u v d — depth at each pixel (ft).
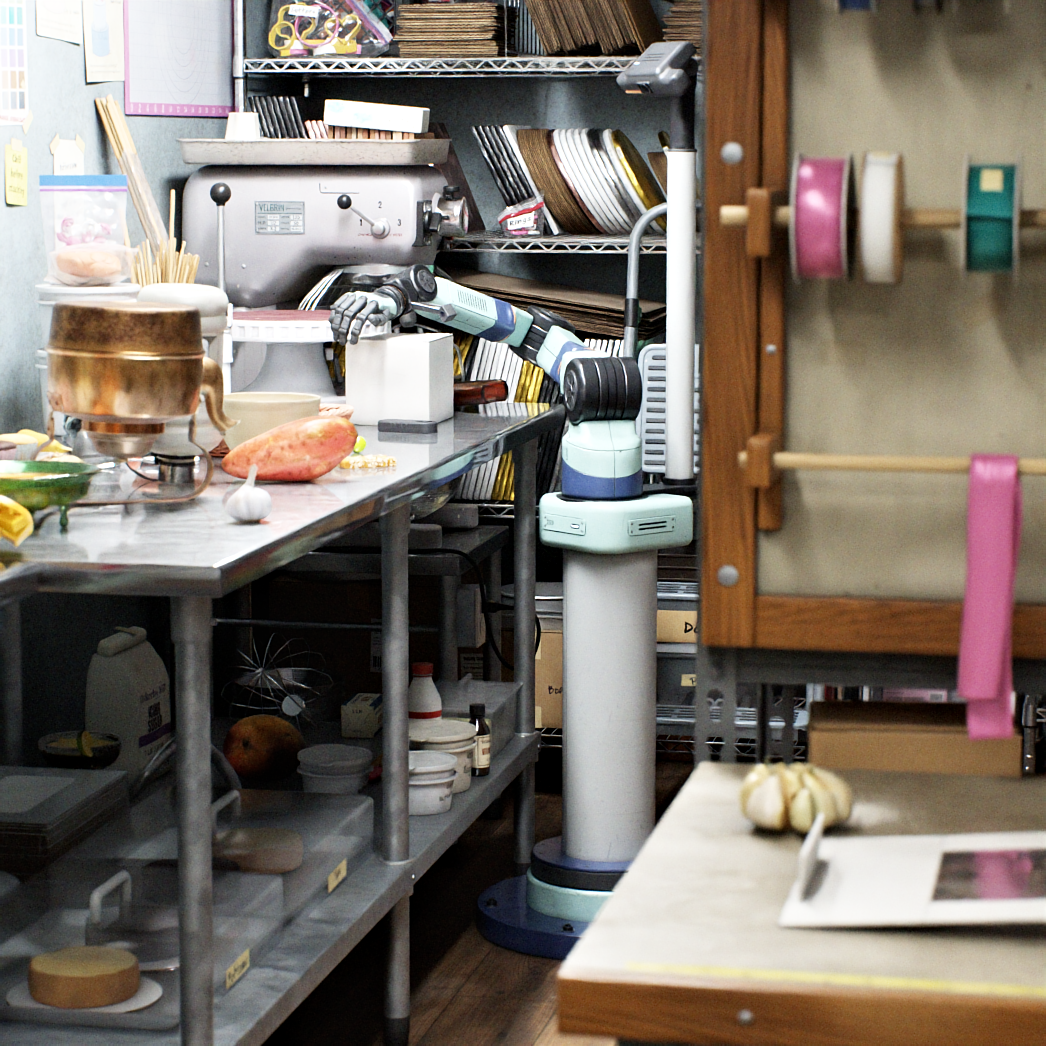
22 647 16.546
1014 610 7.678
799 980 5.860
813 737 8.064
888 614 7.751
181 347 12.654
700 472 7.938
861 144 7.657
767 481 7.496
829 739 8.060
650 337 19.761
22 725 15.058
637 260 19.301
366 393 16.395
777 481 7.757
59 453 13.610
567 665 16.781
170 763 16.772
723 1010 5.834
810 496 7.802
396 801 14.593
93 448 14.486
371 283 18.544
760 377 7.736
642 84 16.668
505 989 15.815
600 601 16.580
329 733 17.855
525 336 17.669
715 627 7.855
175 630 11.268
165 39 18.679
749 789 7.125
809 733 8.221
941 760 8.039
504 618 20.172
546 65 20.983
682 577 19.690
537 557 21.695
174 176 18.976
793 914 6.315
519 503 17.617
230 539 11.732
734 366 7.756
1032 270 7.603
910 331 7.690
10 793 14.246
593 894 16.590
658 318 19.789
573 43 19.437
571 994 5.898
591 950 6.076
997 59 7.555
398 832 14.616
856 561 7.797
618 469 16.495
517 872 17.912
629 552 16.478
